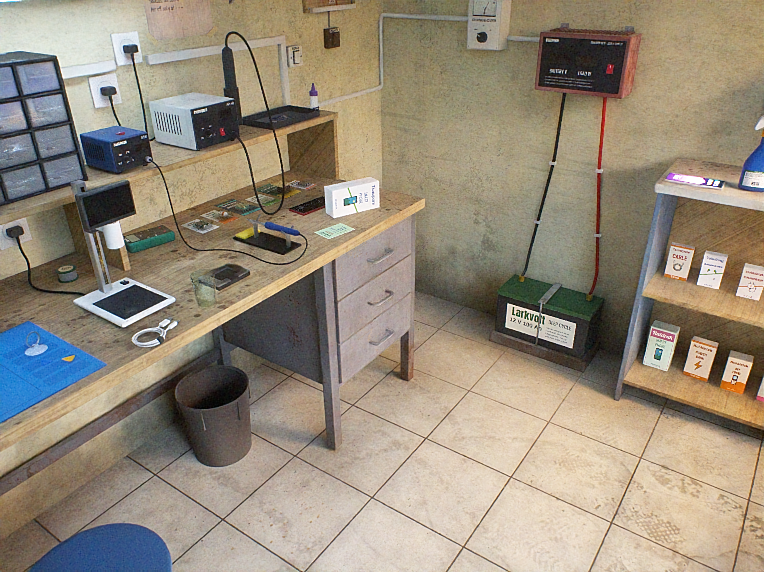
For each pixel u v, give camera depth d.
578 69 2.144
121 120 1.790
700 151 2.140
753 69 1.957
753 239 2.144
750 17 1.908
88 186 1.516
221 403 2.206
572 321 2.475
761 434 2.195
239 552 1.786
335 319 1.935
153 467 2.088
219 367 2.145
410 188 2.921
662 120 2.170
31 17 1.521
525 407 2.341
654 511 1.899
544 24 2.270
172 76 1.891
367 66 2.668
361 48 2.602
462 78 2.543
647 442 2.166
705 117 2.089
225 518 1.894
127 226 1.901
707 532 1.828
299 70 2.334
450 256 2.946
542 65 2.210
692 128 2.126
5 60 1.351
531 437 2.195
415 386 2.462
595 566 1.731
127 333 1.385
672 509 1.905
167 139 1.817
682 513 1.891
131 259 1.725
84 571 1.228
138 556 1.256
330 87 2.506
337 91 2.548
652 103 2.167
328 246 1.786
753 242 2.148
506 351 2.671
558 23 2.240
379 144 2.899
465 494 1.967
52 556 1.256
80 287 1.581
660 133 2.191
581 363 2.513
